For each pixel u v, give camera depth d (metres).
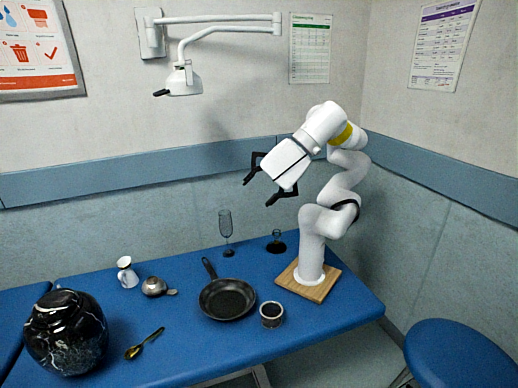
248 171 1.328
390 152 1.227
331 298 0.981
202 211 1.335
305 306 0.953
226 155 1.233
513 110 0.750
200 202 1.312
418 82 1.025
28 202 1.018
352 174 1.016
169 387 0.716
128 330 0.864
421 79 1.009
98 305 0.722
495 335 0.903
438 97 0.962
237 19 0.915
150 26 0.880
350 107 1.366
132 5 0.888
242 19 0.917
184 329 0.874
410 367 0.787
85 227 1.166
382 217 1.387
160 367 0.749
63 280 1.079
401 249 1.288
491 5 0.760
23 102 0.896
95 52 0.910
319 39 1.159
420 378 0.747
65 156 1.019
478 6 0.785
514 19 0.720
